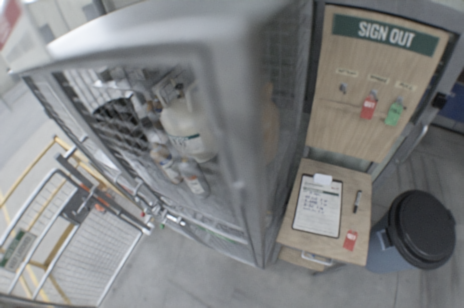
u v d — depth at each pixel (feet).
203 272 4.880
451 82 1.626
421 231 2.727
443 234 2.541
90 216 6.310
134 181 2.468
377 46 1.621
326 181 3.061
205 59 0.562
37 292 2.279
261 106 0.722
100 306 4.076
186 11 0.527
